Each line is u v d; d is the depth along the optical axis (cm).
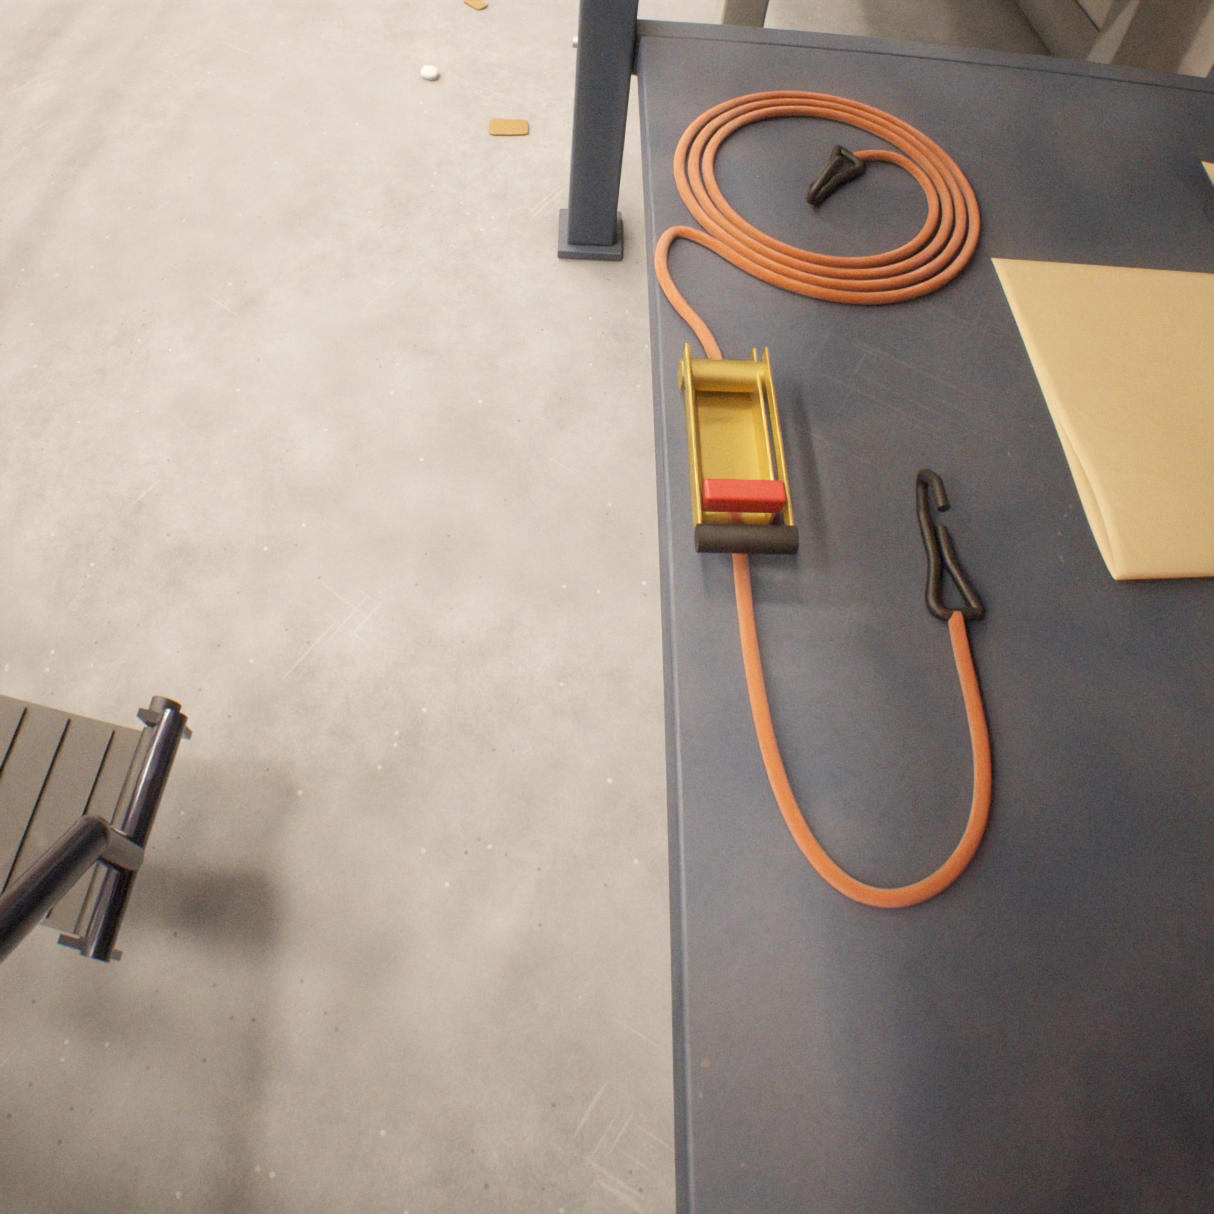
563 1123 46.7
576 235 95.1
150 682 64.1
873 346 55.5
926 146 69.1
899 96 74.5
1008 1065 30.0
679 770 38.3
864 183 66.3
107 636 66.2
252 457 78.2
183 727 46.7
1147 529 45.6
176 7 129.6
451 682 65.9
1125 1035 30.6
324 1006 50.4
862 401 52.6
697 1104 29.3
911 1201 27.1
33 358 84.1
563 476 78.6
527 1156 45.4
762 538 42.3
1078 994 31.7
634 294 93.5
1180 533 45.4
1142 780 37.7
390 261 95.1
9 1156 43.0
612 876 57.1
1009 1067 30.0
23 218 97.5
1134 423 51.3
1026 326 57.2
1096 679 41.2
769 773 37.7
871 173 67.1
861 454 50.1
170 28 125.5
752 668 40.8
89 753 47.2
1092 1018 31.0
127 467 76.7
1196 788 37.4
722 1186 27.5
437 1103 47.1
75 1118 44.7
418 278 93.7
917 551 46.0
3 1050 46.6
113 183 102.0
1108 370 54.6
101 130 108.8
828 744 39.2
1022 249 62.3
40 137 107.7
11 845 43.0
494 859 57.5
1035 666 41.7
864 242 61.9
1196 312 58.9
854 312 57.4
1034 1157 27.9
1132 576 44.2
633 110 115.1
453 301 91.7
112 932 39.0
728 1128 28.8
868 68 77.2
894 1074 30.0
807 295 57.8
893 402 52.6
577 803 60.3
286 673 65.5
